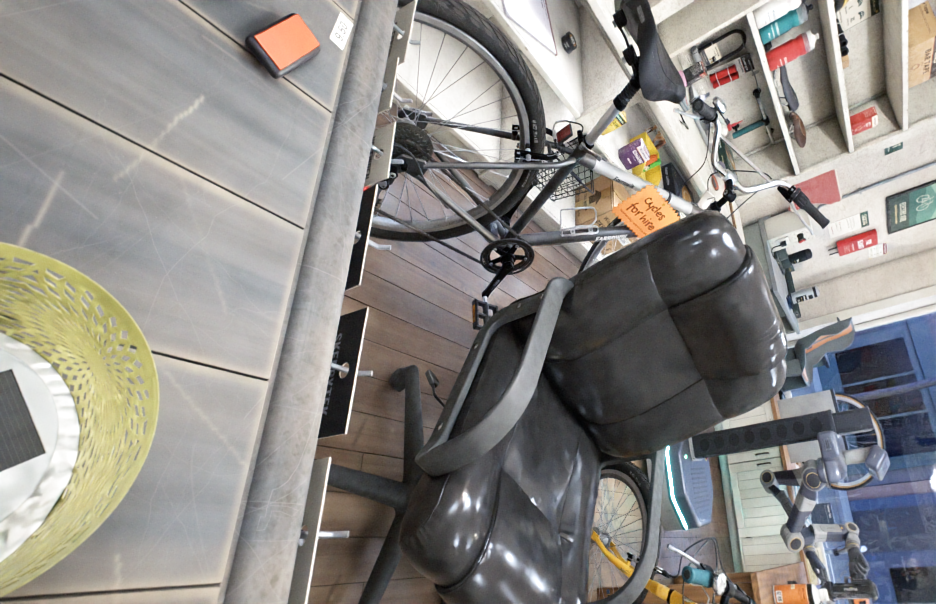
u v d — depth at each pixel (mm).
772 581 1859
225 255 309
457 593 836
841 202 3330
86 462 214
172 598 248
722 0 1856
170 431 264
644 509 1642
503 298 1961
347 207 397
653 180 2244
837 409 3686
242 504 288
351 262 417
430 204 1721
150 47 300
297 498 312
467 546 836
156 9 308
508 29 1463
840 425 2385
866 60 2341
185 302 284
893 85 2296
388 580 1150
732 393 1163
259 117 350
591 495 1228
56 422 198
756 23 1857
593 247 2329
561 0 1881
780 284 3432
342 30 437
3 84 239
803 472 2254
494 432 832
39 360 220
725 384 1161
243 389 299
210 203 308
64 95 259
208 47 331
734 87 2433
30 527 207
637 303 1025
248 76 351
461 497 840
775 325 1063
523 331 1115
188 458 268
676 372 1172
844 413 2388
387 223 1400
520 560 926
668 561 2704
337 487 1130
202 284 294
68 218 248
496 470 952
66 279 179
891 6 1948
